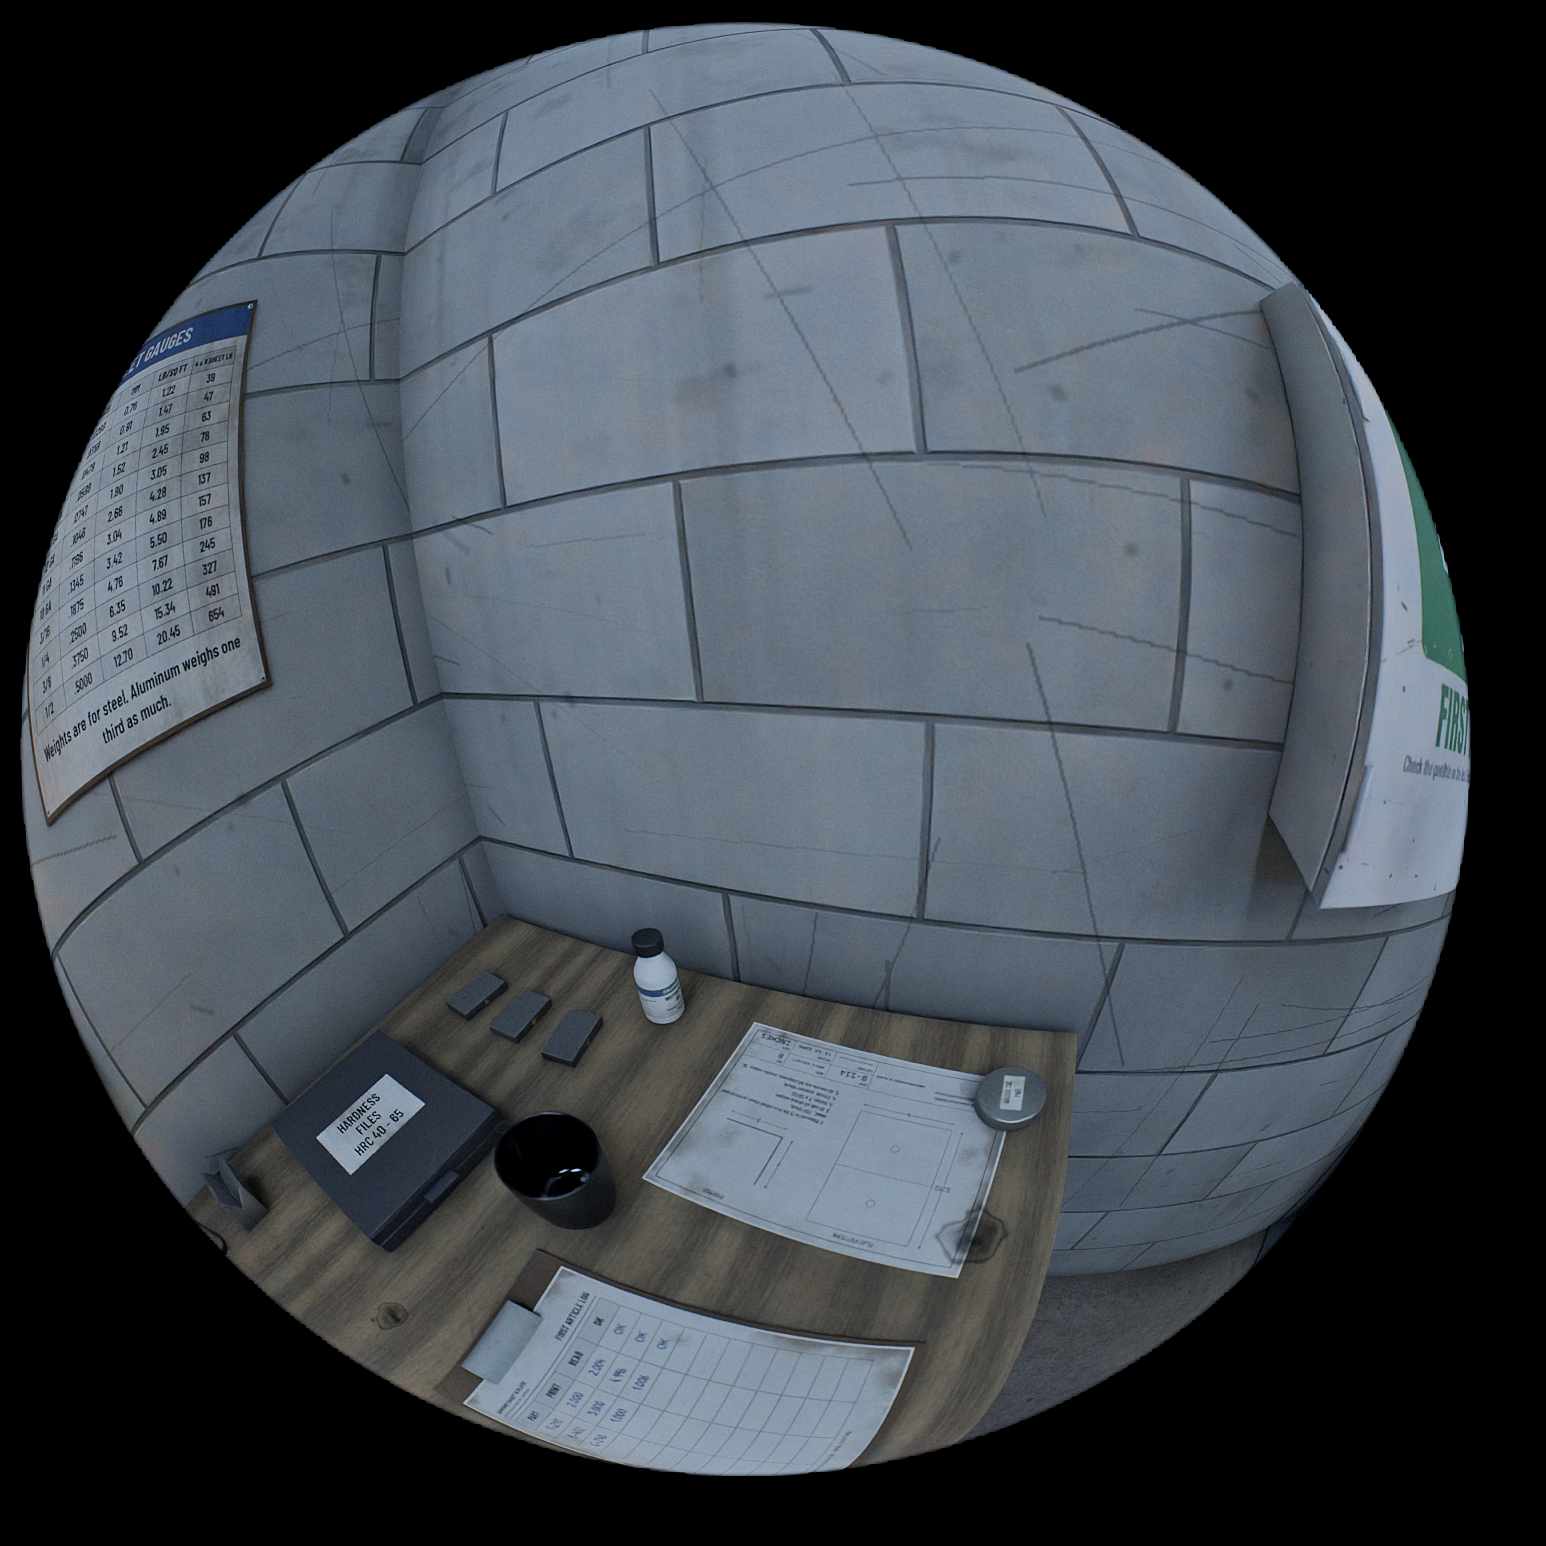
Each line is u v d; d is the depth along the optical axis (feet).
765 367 1.345
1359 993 1.133
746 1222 1.245
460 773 2.421
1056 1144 1.299
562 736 2.095
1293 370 0.671
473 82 0.872
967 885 1.695
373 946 1.985
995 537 1.309
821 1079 1.701
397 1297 0.844
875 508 1.398
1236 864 1.306
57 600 0.589
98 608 0.820
